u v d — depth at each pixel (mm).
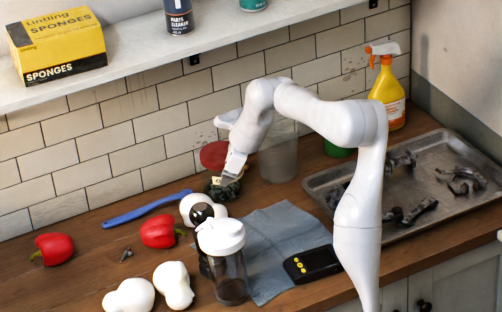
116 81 2647
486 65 2726
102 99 2654
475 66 2772
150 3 2591
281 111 2258
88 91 2625
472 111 2854
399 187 2788
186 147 2846
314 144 2978
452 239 2614
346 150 2904
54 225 2774
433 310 2731
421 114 3058
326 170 2818
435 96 2998
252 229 2698
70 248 2621
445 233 2634
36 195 2708
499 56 2662
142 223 2754
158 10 2606
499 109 2737
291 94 2225
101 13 2545
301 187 2825
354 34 2912
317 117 2111
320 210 2742
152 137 2780
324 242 2636
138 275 2596
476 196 2734
